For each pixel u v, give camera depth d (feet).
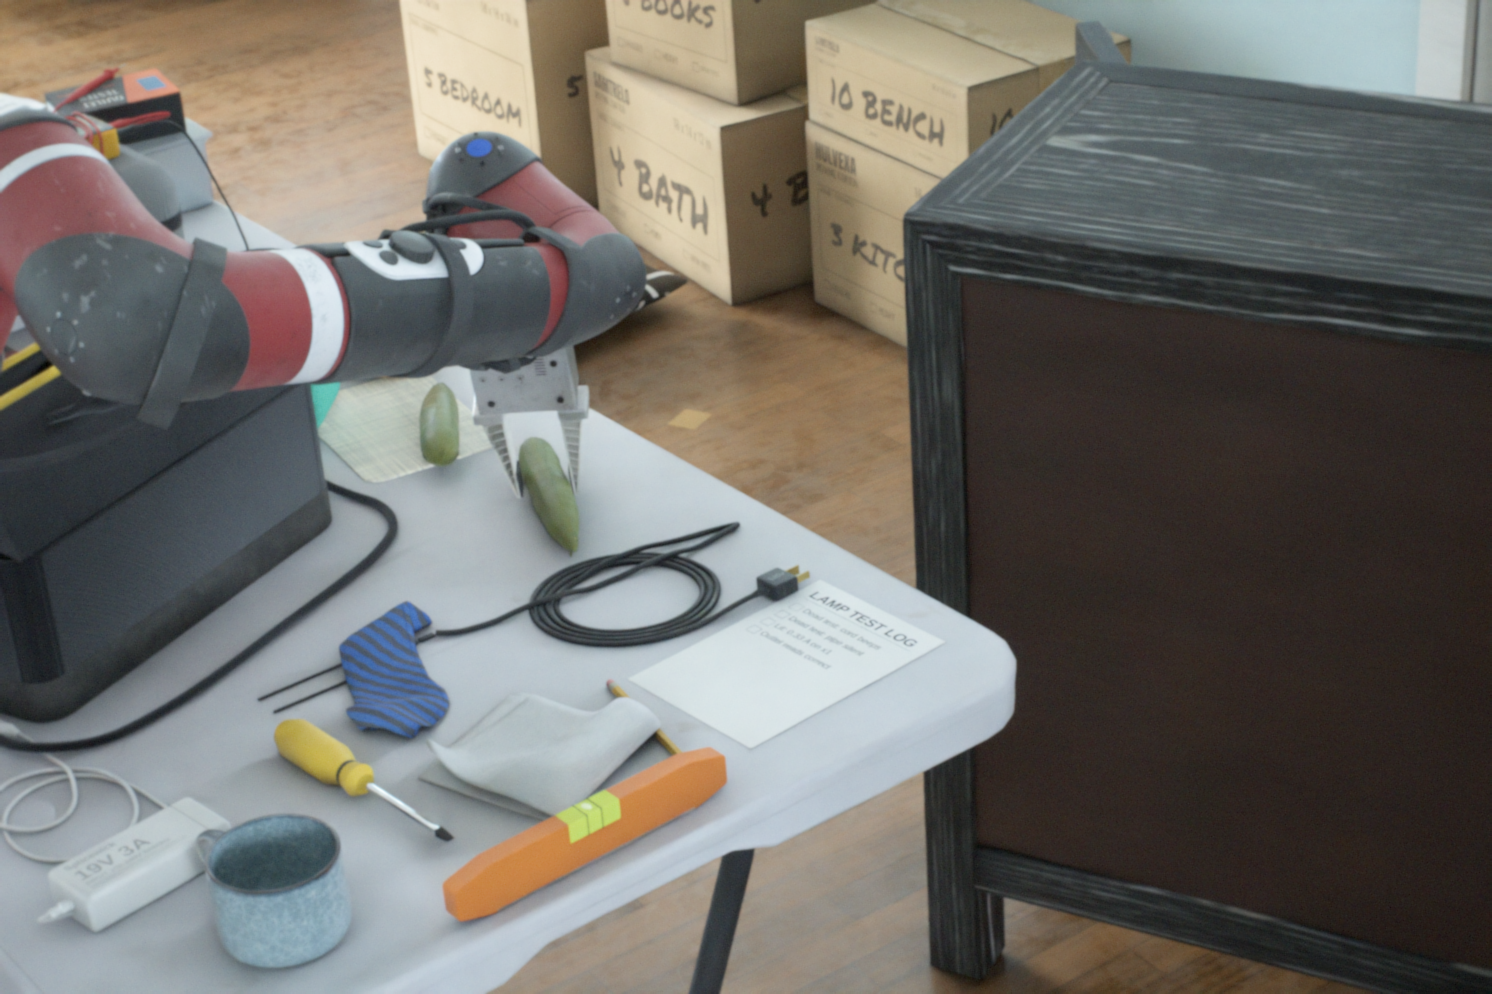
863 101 13.696
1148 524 8.406
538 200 6.637
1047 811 9.103
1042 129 8.831
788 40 14.485
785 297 14.733
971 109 13.002
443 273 6.095
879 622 7.012
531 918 6.031
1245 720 8.561
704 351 14.206
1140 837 8.966
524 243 6.385
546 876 6.101
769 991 9.590
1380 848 8.536
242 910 5.838
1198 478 8.248
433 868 6.205
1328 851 8.635
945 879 9.419
